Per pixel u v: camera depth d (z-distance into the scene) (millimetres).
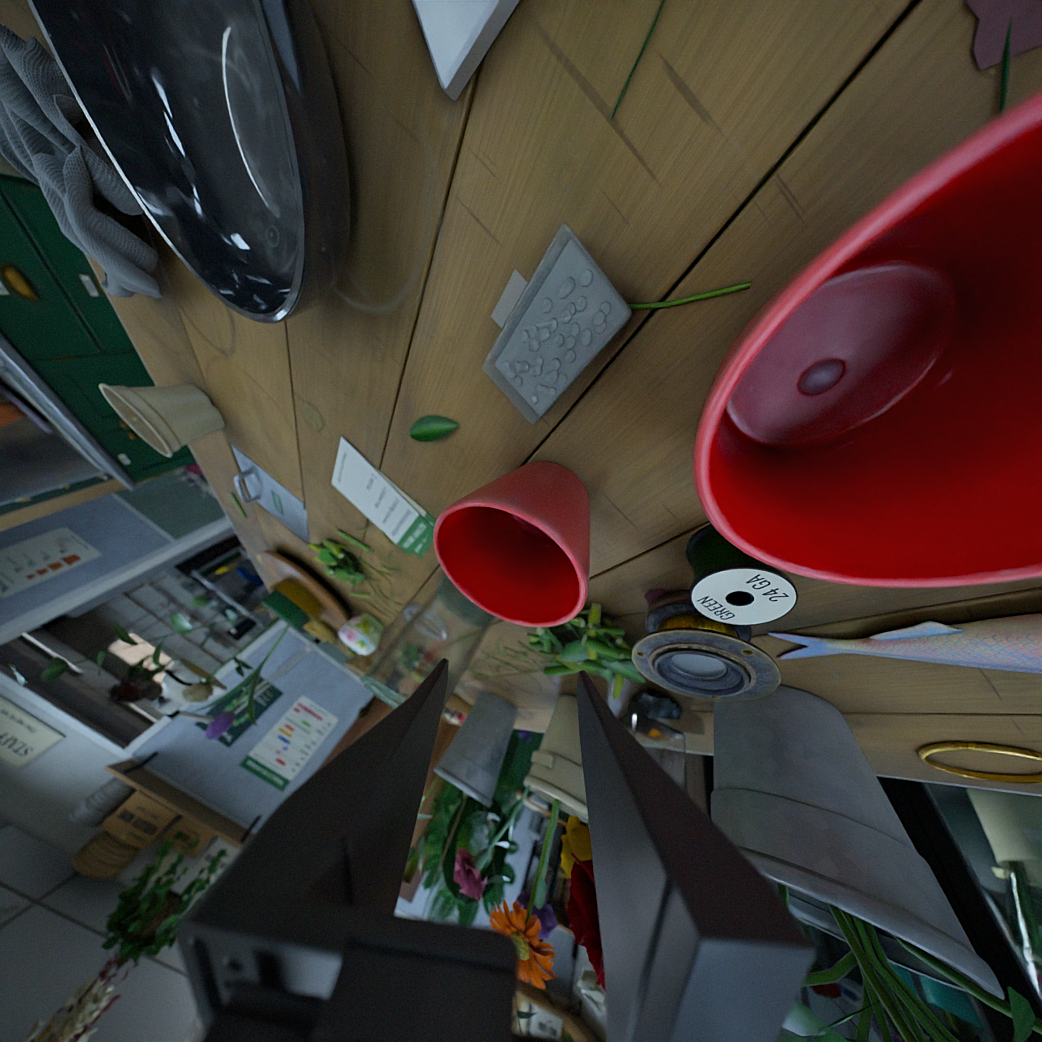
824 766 190
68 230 214
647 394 152
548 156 112
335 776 65
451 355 187
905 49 71
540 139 110
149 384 1175
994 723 178
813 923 198
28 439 1226
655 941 53
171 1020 1366
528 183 119
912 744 221
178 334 307
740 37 79
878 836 158
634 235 116
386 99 121
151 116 141
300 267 134
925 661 161
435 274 159
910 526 84
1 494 1120
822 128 83
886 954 172
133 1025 1267
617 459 183
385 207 148
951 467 85
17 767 1780
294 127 100
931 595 150
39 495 1511
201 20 121
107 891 1714
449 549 191
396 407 237
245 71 130
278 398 301
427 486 286
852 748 201
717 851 53
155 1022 1323
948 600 148
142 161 145
